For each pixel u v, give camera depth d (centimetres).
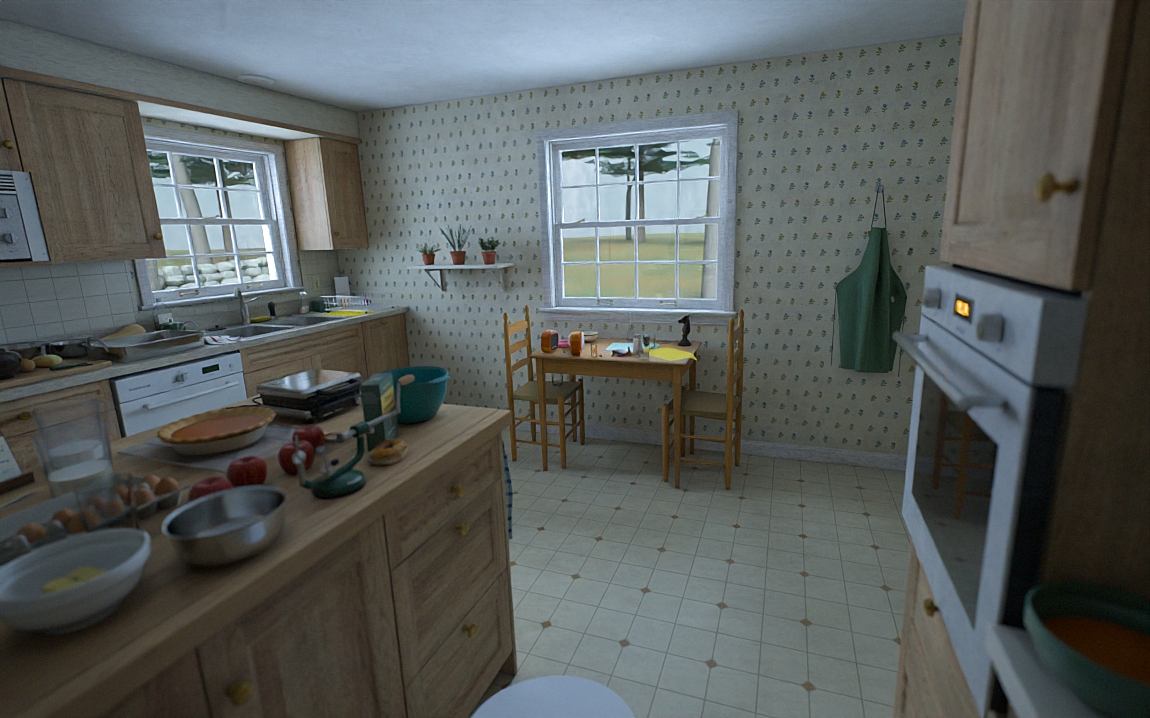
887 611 205.5
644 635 197.1
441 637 139.3
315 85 327.8
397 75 312.7
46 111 236.9
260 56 273.7
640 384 368.3
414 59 285.6
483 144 371.8
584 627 202.0
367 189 411.6
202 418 146.6
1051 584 66.5
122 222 265.4
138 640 73.3
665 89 324.6
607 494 303.7
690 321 346.6
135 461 134.3
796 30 260.3
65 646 72.6
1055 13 68.8
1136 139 57.4
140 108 281.8
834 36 270.2
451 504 141.0
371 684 116.8
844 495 294.4
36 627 71.5
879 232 295.3
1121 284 60.3
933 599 109.7
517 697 119.5
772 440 345.5
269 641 92.4
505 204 375.3
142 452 140.0
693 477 321.3
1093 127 58.6
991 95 90.2
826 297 317.6
